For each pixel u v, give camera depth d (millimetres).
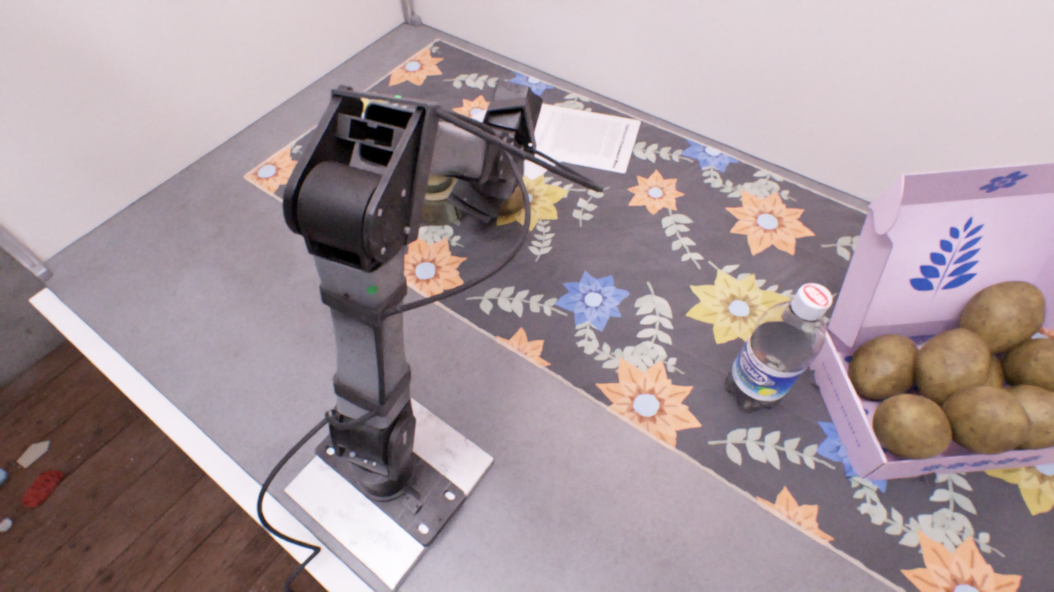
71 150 895
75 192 929
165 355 830
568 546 662
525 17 1124
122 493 1596
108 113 912
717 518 674
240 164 1062
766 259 889
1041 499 672
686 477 703
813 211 943
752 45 892
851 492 684
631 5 970
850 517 668
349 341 528
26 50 791
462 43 1264
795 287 857
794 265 881
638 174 1007
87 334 860
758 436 728
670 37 967
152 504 1576
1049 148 748
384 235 438
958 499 675
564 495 695
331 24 1167
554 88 1157
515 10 1128
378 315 473
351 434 588
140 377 814
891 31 767
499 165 643
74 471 1638
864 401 748
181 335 849
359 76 1207
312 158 440
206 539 1520
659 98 1063
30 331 1791
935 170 853
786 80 897
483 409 764
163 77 953
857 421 681
